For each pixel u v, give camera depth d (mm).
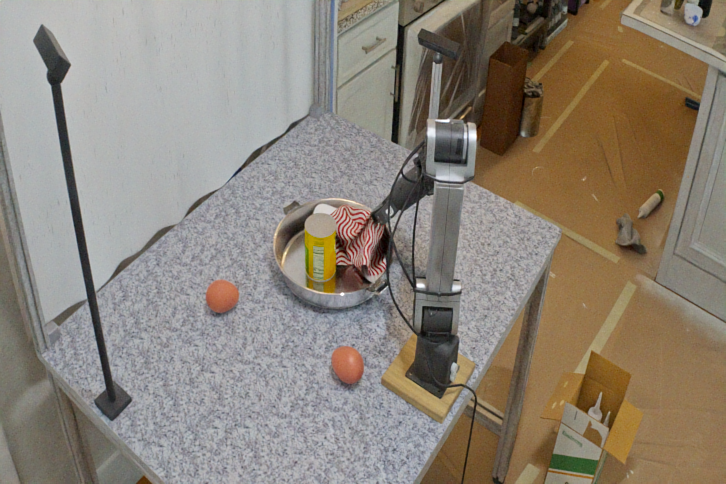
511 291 1686
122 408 1374
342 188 1937
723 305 2890
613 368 2181
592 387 2250
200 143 1810
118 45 1472
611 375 2192
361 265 1640
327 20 2069
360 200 1903
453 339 1415
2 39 1217
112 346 1495
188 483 1275
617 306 2946
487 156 3691
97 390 1408
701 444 2440
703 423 2509
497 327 1601
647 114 4140
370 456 1345
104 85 1473
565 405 2076
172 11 1584
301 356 1513
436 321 1379
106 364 1328
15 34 1237
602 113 4100
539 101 3760
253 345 1526
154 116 1637
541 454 2409
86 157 1478
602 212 3412
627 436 2085
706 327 2874
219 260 1709
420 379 1454
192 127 1768
